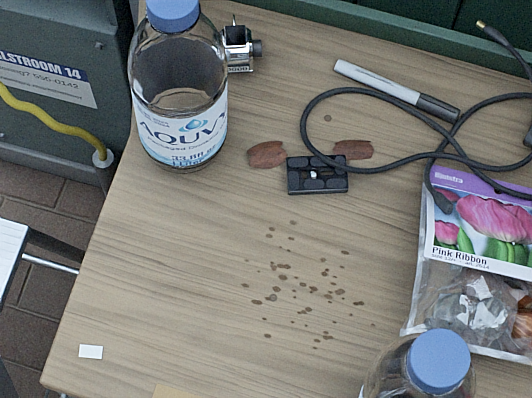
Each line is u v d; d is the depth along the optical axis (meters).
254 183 0.995
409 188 0.995
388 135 1.016
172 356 0.930
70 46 1.450
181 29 0.777
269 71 1.042
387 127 1.020
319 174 0.988
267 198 0.989
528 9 1.198
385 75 1.042
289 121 1.021
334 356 0.932
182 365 0.927
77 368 0.924
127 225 0.977
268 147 1.001
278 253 0.969
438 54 1.052
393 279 0.960
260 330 0.940
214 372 0.925
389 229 0.979
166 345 0.934
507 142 1.015
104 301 0.949
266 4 1.059
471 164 0.987
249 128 1.017
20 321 1.862
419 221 0.982
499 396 0.919
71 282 1.893
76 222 1.937
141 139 0.962
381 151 1.010
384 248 0.972
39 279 1.894
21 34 1.457
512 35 1.260
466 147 1.013
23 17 1.405
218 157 1.005
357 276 0.961
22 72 1.582
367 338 0.938
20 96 1.677
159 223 0.978
